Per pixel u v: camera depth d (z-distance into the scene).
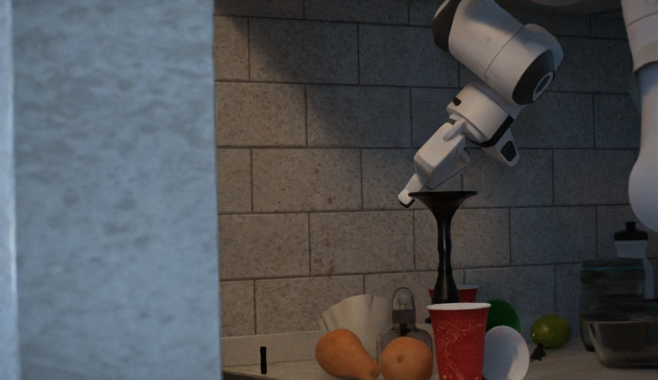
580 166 2.700
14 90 0.876
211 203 0.944
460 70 2.562
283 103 2.375
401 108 2.495
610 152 2.740
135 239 0.915
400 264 2.486
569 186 2.685
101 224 0.904
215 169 0.946
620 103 2.757
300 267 2.384
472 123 2.184
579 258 2.694
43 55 0.886
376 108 2.468
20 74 0.878
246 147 2.338
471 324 1.869
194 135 0.939
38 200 0.883
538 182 2.647
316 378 2.117
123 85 0.914
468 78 2.570
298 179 2.386
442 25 2.132
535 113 2.647
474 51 2.122
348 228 2.434
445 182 2.280
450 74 2.550
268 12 2.365
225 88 2.321
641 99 1.669
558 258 2.667
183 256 0.932
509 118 2.199
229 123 2.323
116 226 0.909
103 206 0.905
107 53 0.908
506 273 2.604
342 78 2.435
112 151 0.909
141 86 0.920
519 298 2.618
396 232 2.483
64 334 0.889
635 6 1.660
